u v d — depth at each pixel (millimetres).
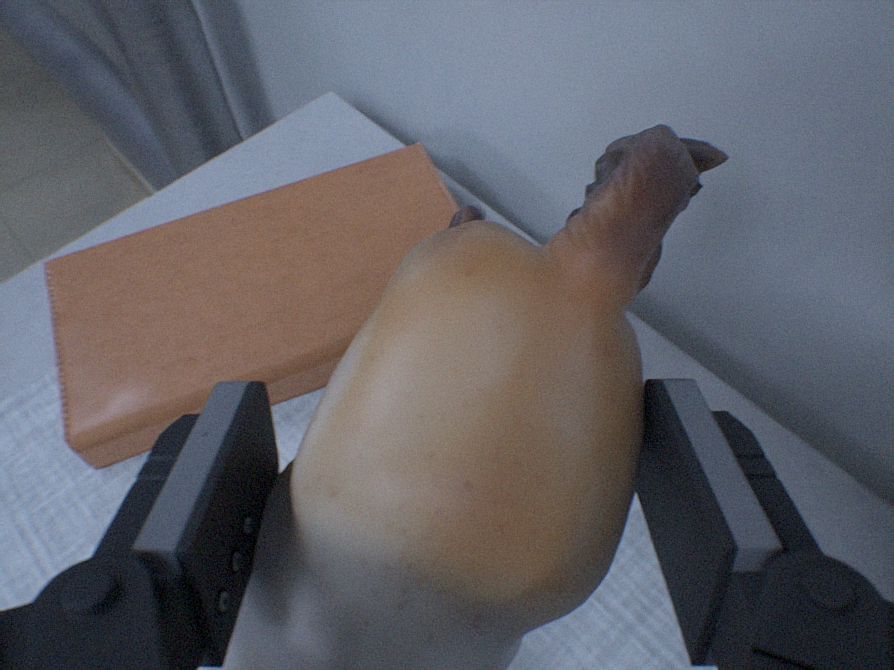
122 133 691
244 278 309
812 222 245
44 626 69
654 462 106
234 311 299
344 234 320
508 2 296
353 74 440
